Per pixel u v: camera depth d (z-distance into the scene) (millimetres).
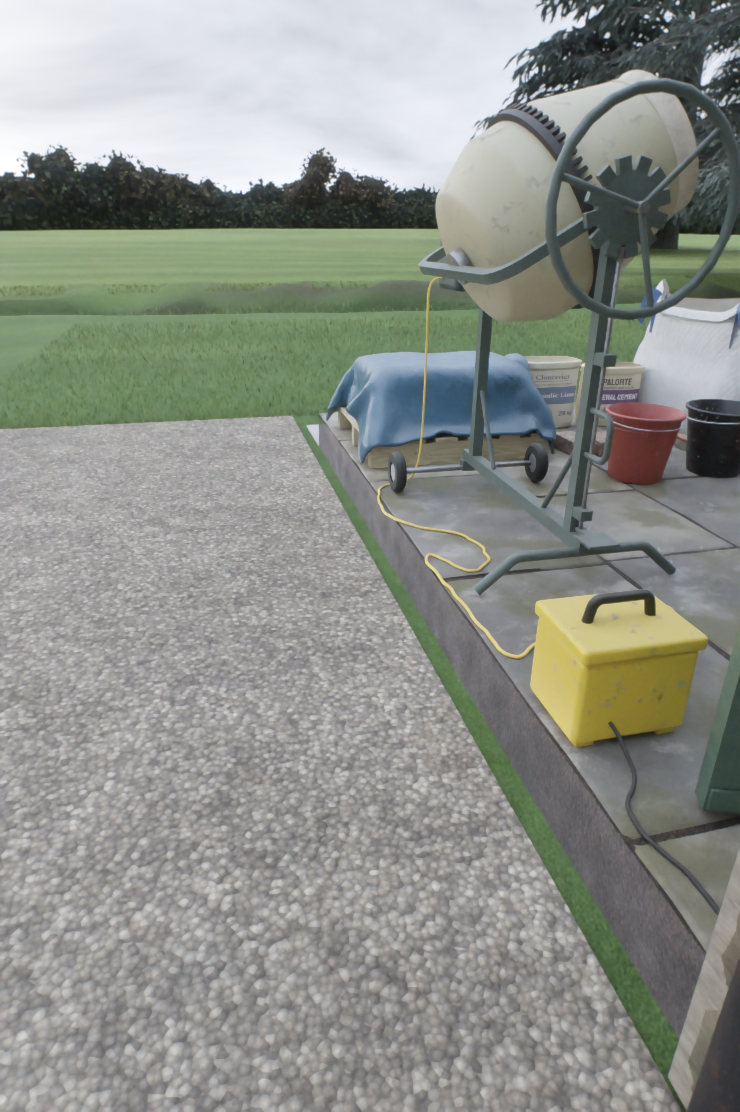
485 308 2071
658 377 3579
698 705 1490
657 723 1372
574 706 1318
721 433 2815
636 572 2084
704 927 1009
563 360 3683
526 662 1637
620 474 2851
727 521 2468
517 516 2497
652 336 3670
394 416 2979
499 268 1713
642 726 1366
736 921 685
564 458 3162
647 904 1107
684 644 1294
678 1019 1053
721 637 1746
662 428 2699
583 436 1861
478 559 2159
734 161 1544
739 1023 564
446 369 3061
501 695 1632
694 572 2087
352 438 3317
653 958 1104
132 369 5144
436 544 2263
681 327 3435
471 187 1805
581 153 1721
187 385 4685
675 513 2535
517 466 3047
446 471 2972
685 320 3414
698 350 3314
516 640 1726
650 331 3680
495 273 1712
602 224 1607
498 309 1991
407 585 2376
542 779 1451
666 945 1066
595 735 1346
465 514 2510
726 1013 583
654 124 1773
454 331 7526
